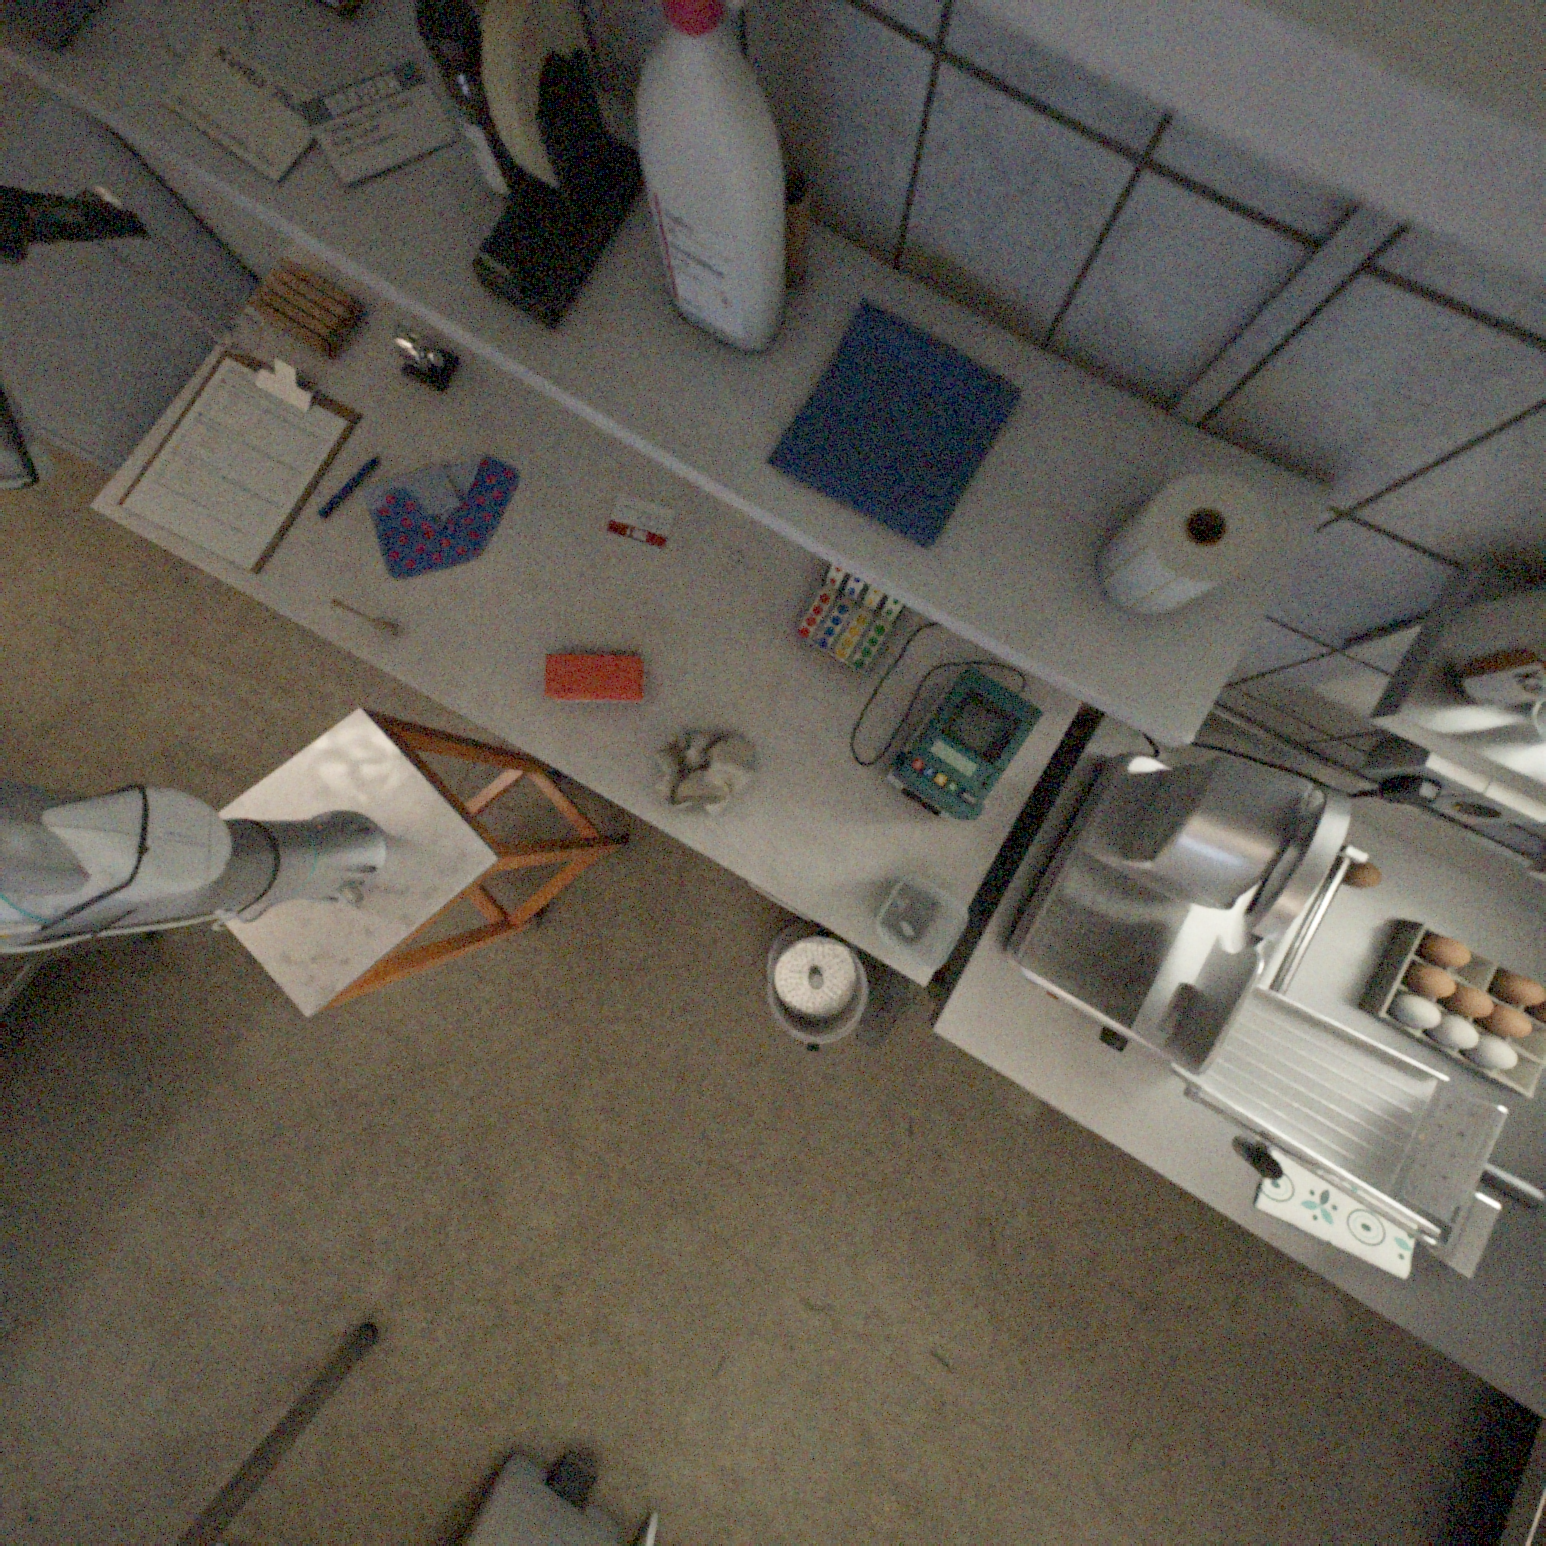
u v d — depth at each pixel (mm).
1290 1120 740
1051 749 967
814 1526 1655
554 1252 1711
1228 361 459
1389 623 613
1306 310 412
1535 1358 887
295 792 1016
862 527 498
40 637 1877
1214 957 794
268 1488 1653
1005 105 409
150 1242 1708
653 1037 1771
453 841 1010
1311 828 709
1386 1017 903
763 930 1808
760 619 985
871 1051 1775
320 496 996
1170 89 172
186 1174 1725
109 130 1168
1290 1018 767
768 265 445
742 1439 1672
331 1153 1732
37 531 1911
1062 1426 1686
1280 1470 1686
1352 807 932
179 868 635
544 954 1793
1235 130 173
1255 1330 1717
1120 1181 1749
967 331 517
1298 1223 894
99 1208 1716
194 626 1887
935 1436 1679
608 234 515
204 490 990
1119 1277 1724
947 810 870
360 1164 1730
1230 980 695
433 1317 1693
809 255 523
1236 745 929
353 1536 1644
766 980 1792
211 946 1788
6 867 541
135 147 1183
